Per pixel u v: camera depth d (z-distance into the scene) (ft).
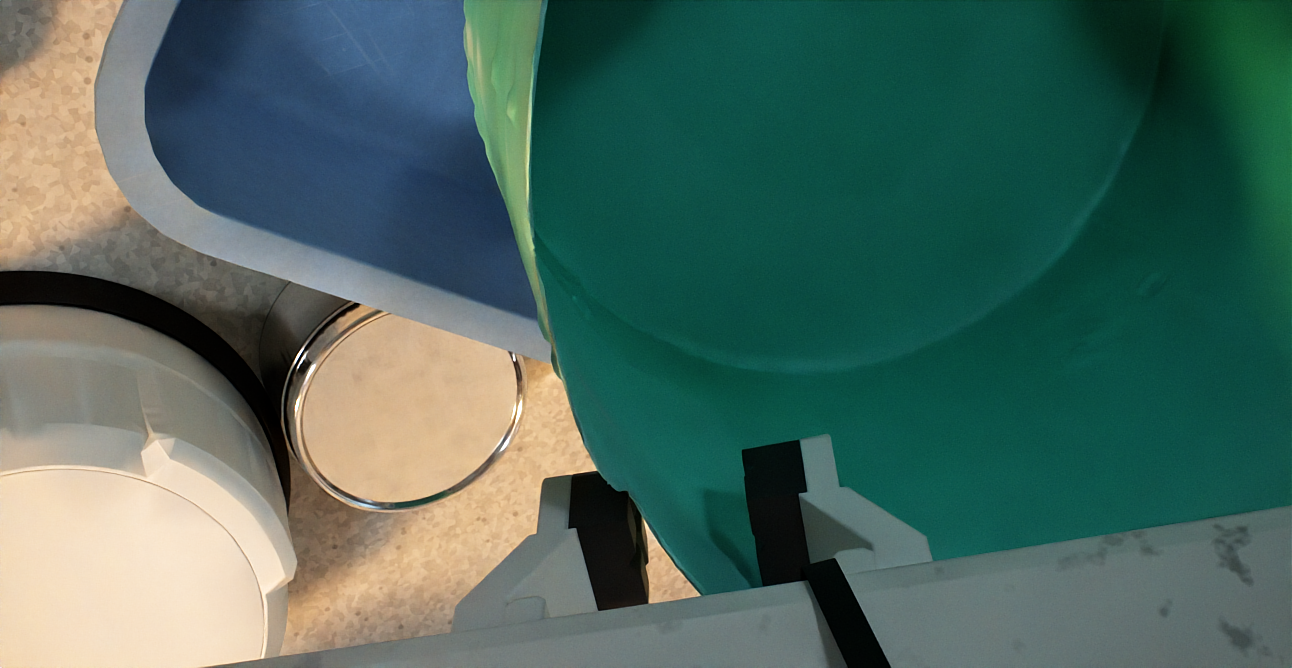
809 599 0.657
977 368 1.156
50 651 1.488
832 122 1.122
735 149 1.109
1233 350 1.023
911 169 1.151
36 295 1.552
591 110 1.075
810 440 0.812
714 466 0.965
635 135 1.088
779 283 1.154
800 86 1.107
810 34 1.096
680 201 1.112
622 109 1.079
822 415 1.115
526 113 0.660
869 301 1.179
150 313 1.620
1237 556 0.628
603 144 1.085
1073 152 1.188
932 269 1.185
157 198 1.288
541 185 1.086
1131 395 1.053
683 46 1.075
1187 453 0.983
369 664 0.675
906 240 1.169
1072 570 0.641
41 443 1.407
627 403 0.945
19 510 1.409
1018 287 1.211
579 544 0.789
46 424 1.415
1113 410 1.050
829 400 1.140
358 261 1.397
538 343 1.518
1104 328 1.116
